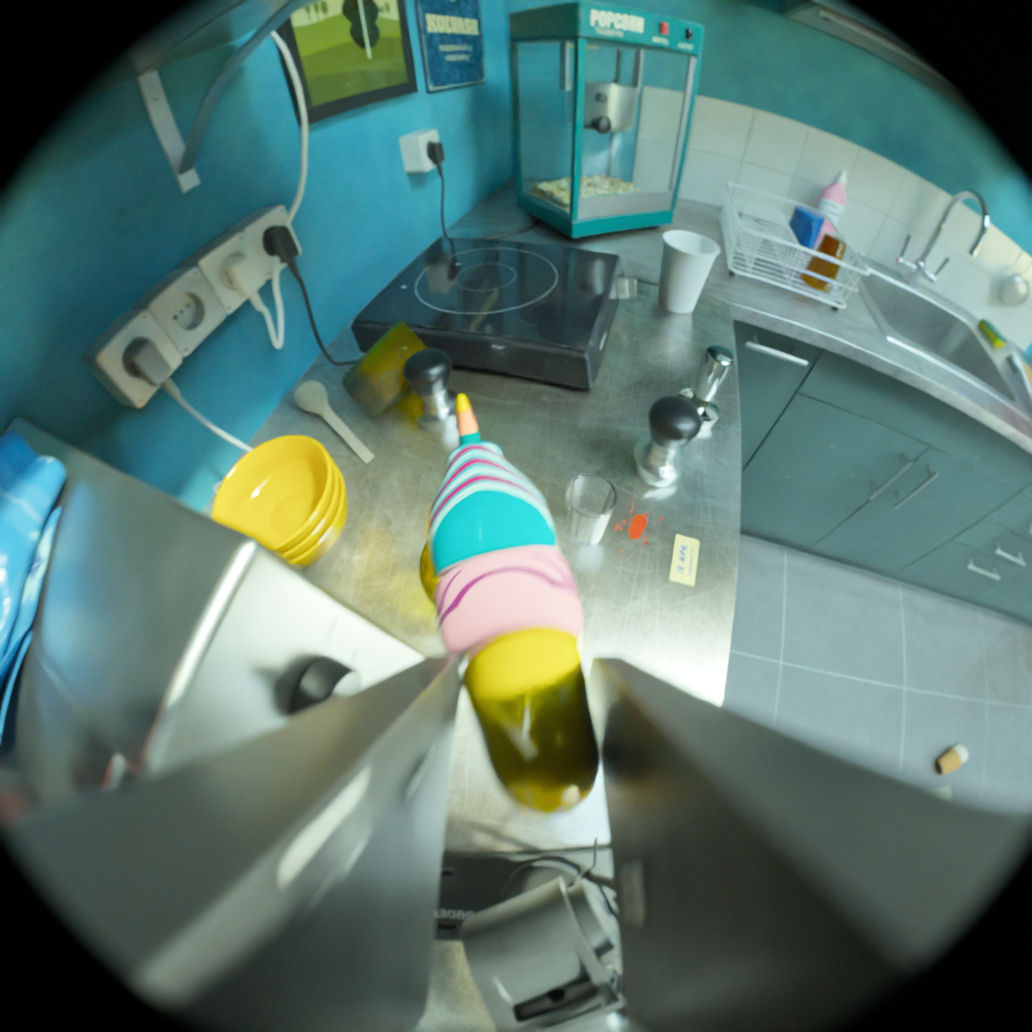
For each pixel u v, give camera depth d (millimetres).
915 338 787
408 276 524
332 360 512
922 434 634
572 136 506
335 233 478
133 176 188
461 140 664
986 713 876
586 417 451
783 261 630
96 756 62
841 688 1044
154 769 65
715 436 433
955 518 759
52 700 67
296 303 465
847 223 720
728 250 639
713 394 408
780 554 1300
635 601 344
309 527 306
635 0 437
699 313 562
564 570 109
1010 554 730
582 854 236
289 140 327
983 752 803
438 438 444
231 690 92
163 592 86
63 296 181
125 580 88
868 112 445
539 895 149
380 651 188
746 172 738
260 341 431
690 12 425
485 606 98
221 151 258
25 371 170
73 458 117
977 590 936
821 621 1165
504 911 144
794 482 936
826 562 1271
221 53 175
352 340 553
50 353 189
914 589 1182
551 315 451
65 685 71
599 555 367
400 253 645
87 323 215
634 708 53
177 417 348
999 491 611
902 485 773
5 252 107
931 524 823
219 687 87
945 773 782
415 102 485
